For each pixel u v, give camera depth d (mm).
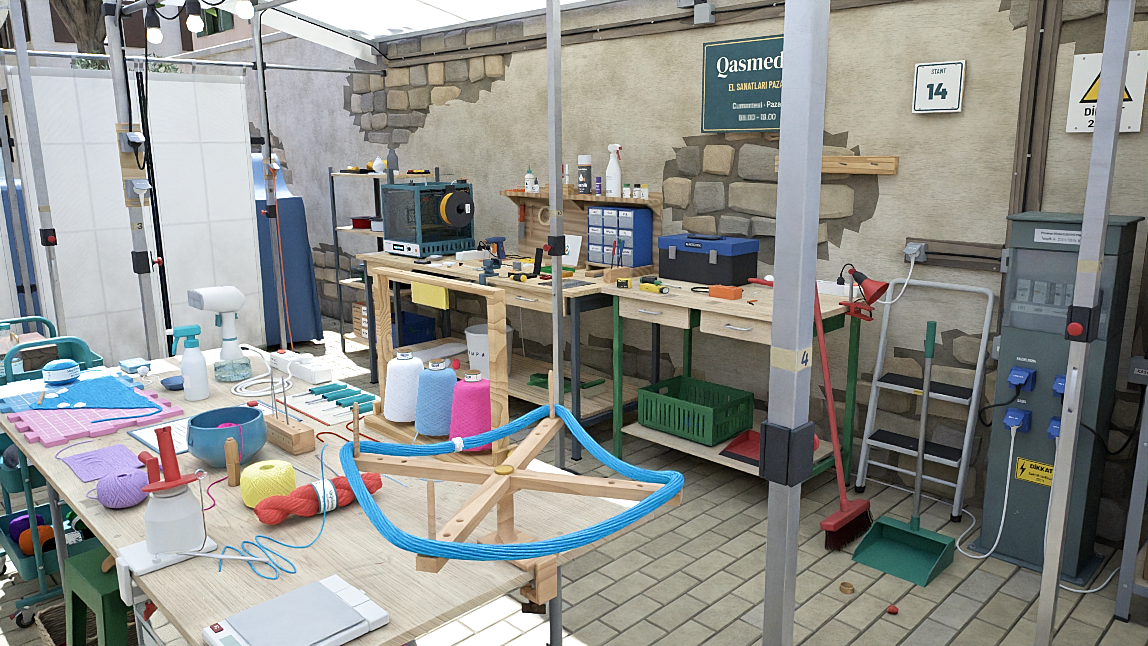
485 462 1640
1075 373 1841
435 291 4081
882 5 3100
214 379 2319
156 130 4619
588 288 3533
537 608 1318
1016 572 2684
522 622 2425
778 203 1025
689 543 2892
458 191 4457
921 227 3119
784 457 1068
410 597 1195
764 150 3553
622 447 3805
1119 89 1698
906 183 3137
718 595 2558
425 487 1576
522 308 4908
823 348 2842
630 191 3853
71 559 1916
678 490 1227
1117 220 2406
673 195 3952
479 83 4892
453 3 4463
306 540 1370
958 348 3090
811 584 2616
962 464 2979
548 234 4398
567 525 1414
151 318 2977
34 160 3689
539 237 4454
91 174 4435
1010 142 2849
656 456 3702
